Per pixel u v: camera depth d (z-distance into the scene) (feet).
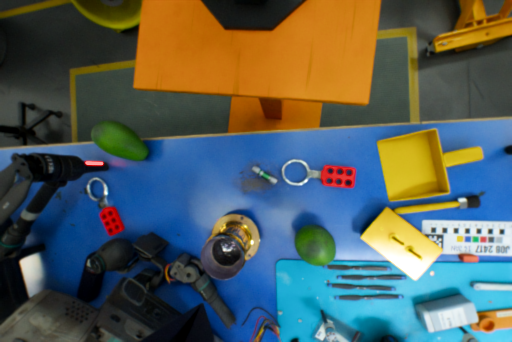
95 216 1.357
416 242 1.021
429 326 1.003
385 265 1.100
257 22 1.018
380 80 3.389
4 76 4.490
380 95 3.395
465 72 3.216
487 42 2.978
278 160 1.179
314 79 1.015
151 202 1.296
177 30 1.109
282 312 1.184
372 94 3.412
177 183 1.269
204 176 1.243
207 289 1.160
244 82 1.064
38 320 0.622
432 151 1.048
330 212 1.145
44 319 0.627
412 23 3.309
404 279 1.081
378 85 3.396
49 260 1.421
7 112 4.496
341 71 0.996
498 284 1.008
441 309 0.997
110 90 4.095
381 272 1.104
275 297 1.198
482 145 1.031
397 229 1.032
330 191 1.142
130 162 1.311
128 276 1.332
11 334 0.598
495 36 2.858
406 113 3.345
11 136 4.259
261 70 1.050
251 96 1.075
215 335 1.206
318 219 1.154
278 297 1.186
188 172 1.257
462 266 1.047
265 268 1.203
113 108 4.093
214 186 1.235
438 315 0.995
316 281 1.153
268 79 1.046
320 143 1.144
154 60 1.132
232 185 1.220
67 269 1.400
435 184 1.060
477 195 1.039
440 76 3.269
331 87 1.004
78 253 1.384
